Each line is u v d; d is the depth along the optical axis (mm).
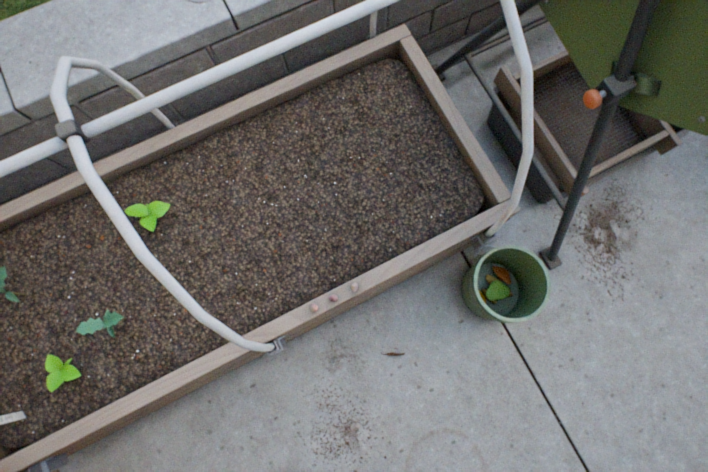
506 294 1164
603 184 1275
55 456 930
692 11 581
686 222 1248
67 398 892
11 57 855
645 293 1202
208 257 955
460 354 1166
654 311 1191
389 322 1186
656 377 1151
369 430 1123
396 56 1106
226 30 902
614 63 738
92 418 852
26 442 876
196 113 1102
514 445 1114
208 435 1122
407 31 1050
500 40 1281
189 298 566
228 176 1000
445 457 1108
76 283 943
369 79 1058
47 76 845
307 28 513
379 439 1119
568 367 1158
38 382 900
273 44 508
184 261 951
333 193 989
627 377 1151
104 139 1028
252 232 968
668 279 1211
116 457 1111
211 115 1000
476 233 937
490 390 1145
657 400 1138
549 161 1115
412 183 1000
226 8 883
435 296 1202
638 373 1154
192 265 952
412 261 921
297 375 1155
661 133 1079
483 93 1344
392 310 1193
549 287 1017
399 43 1055
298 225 970
